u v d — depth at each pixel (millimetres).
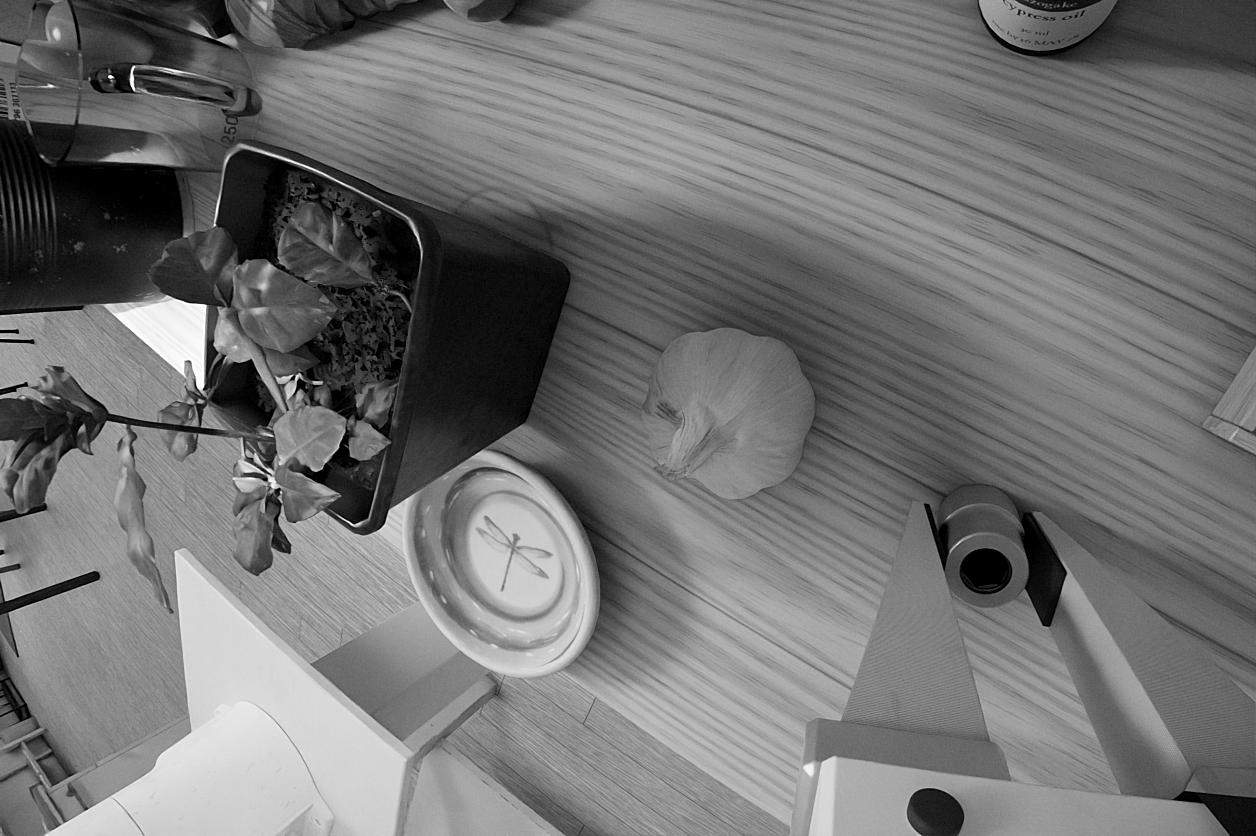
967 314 161
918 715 92
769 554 204
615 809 1419
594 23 189
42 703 4408
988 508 151
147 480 2214
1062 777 174
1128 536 153
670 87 183
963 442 169
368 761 475
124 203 281
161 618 2476
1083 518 158
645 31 182
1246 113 120
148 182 292
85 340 2248
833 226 172
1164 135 129
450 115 222
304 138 261
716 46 174
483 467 233
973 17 142
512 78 207
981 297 158
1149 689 92
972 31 143
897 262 166
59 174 253
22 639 4186
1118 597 118
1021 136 144
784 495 197
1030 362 156
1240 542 140
